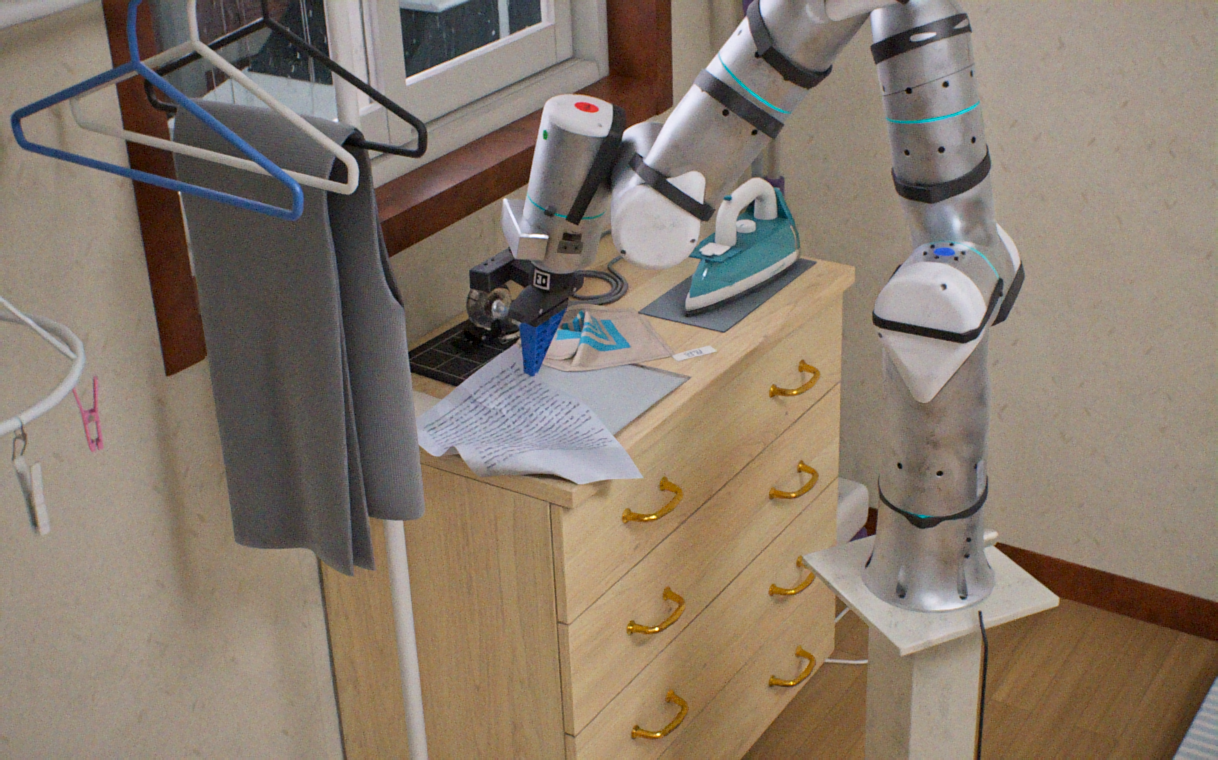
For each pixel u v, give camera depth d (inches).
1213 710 102.08
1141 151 110.94
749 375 97.62
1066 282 117.45
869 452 132.16
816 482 104.93
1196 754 98.54
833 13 69.40
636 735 94.40
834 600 116.49
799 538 108.96
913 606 78.87
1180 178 110.22
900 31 71.70
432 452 85.79
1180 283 112.99
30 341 74.95
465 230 100.70
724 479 97.71
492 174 101.29
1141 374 117.07
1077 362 119.37
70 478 78.59
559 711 88.78
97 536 80.78
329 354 72.95
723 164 73.04
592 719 90.33
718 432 95.76
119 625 83.26
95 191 76.29
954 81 72.17
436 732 95.25
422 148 68.05
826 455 109.87
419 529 89.24
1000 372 123.04
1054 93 112.62
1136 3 107.39
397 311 73.18
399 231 94.93
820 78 71.43
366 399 75.77
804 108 123.39
